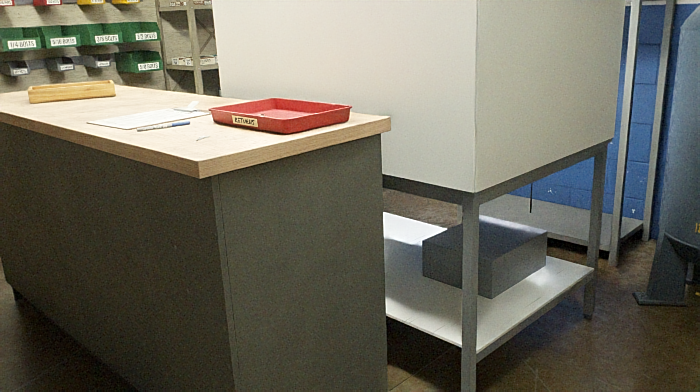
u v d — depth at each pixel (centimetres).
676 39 294.7
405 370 217.2
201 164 128.3
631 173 325.1
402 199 410.9
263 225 145.9
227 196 136.9
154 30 424.0
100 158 172.5
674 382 203.8
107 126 172.7
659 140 307.5
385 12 173.7
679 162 233.9
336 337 172.2
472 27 154.6
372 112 186.6
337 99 196.4
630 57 266.0
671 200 240.6
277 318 154.6
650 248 313.1
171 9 428.3
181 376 168.9
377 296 182.4
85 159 180.4
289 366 160.7
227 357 147.3
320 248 161.3
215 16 234.2
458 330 197.7
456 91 162.6
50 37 370.2
